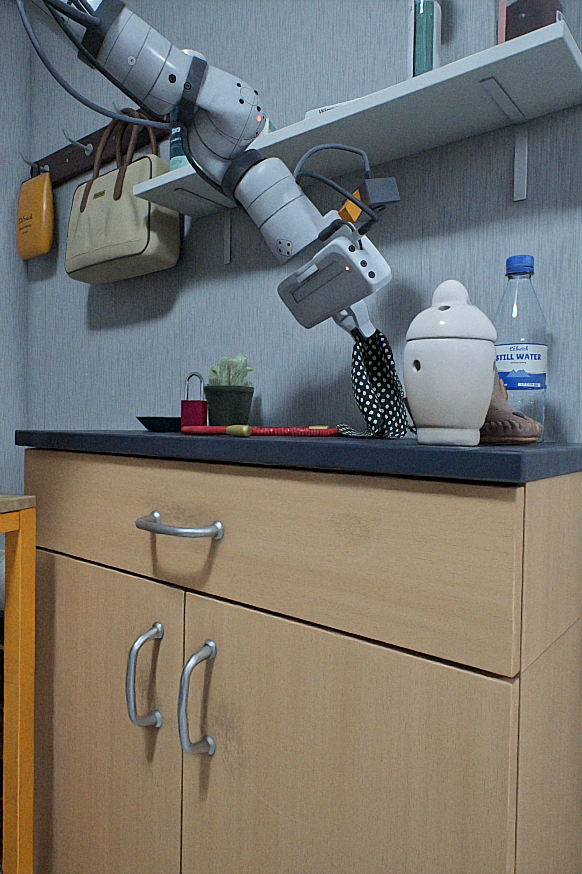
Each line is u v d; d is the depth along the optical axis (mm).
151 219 1115
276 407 1051
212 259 1151
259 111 685
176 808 718
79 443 824
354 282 684
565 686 586
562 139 752
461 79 689
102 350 1382
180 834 715
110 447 779
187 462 703
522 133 780
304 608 594
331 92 974
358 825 555
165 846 731
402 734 526
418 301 878
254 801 638
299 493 597
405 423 738
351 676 559
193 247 1185
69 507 863
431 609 508
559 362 756
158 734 739
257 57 1075
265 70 1063
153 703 744
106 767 808
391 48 904
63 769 877
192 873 700
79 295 1441
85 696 840
